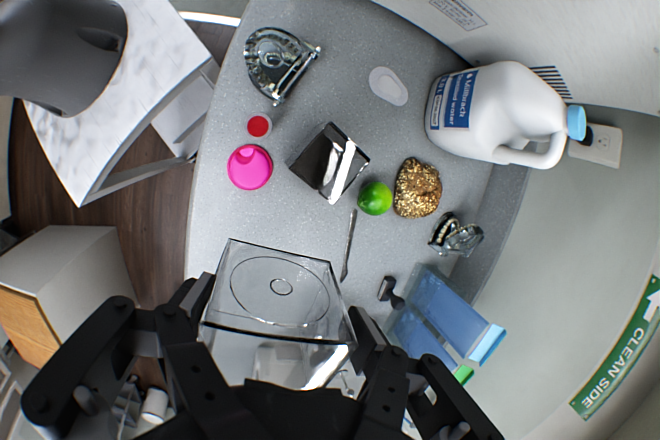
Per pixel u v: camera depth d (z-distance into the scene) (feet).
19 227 2.428
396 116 1.183
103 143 0.865
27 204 2.445
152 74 0.838
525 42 0.601
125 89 0.814
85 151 0.835
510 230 1.296
